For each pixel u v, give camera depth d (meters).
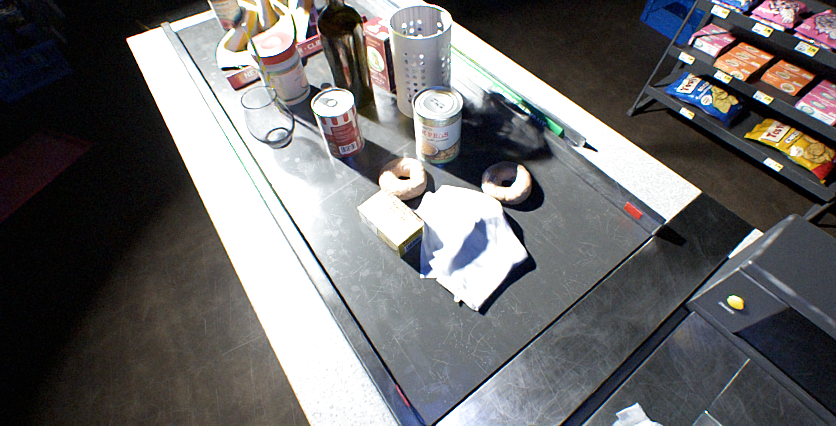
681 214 0.647
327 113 0.657
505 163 0.687
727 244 0.612
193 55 0.950
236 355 1.356
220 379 1.310
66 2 2.876
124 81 2.292
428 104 0.655
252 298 0.577
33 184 1.834
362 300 0.572
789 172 1.551
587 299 0.565
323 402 0.493
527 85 0.851
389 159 0.733
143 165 1.893
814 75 1.549
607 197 0.667
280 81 0.776
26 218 1.722
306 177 0.712
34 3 2.575
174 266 1.565
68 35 2.606
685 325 0.541
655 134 1.938
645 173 0.700
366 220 0.624
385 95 0.842
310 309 0.566
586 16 2.594
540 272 0.592
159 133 2.023
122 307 1.468
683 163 1.823
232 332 1.403
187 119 0.813
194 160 0.744
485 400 0.491
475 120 0.790
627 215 0.649
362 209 0.617
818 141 1.559
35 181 1.847
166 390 1.293
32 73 2.209
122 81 2.292
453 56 0.889
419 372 0.512
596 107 2.063
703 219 0.640
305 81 0.823
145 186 1.814
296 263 0.610
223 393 1.284
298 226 0.650
